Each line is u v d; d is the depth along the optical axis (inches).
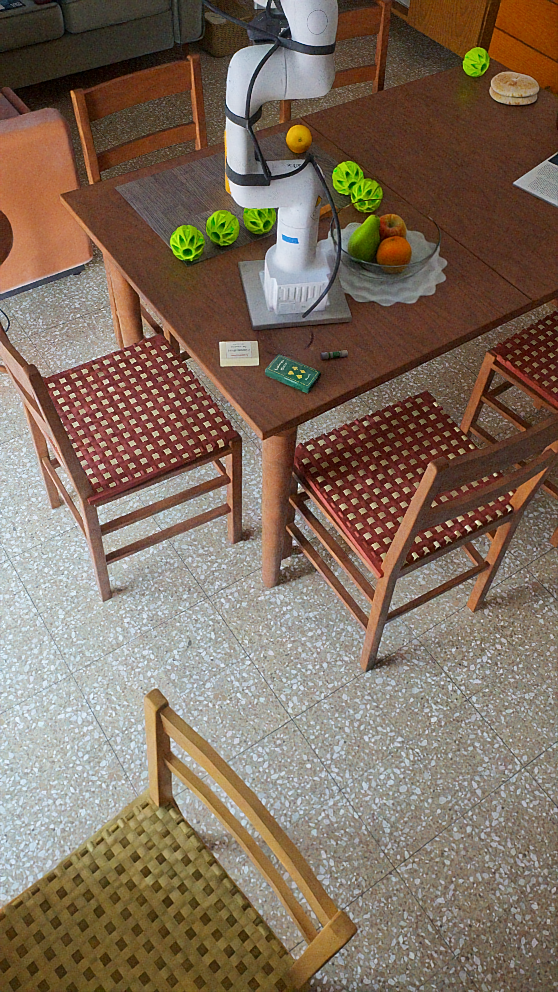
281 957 46.31
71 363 100.25
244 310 62.32
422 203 71.97
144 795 51.60
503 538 70.02
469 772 70.99
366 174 74.50
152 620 78.98
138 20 134.26
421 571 83.50
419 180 74.20
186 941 46.63
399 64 151.70
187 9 136.58
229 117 49.68
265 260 60.65
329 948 35.44
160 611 79.61
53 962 45.75
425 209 71.42
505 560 84.69
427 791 69.86
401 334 61.26
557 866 66.52
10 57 126.53
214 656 76.88
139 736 71.92
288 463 63.51
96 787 69.09
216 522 86.36
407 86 85.01
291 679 75.73
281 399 56.68
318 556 76.01
